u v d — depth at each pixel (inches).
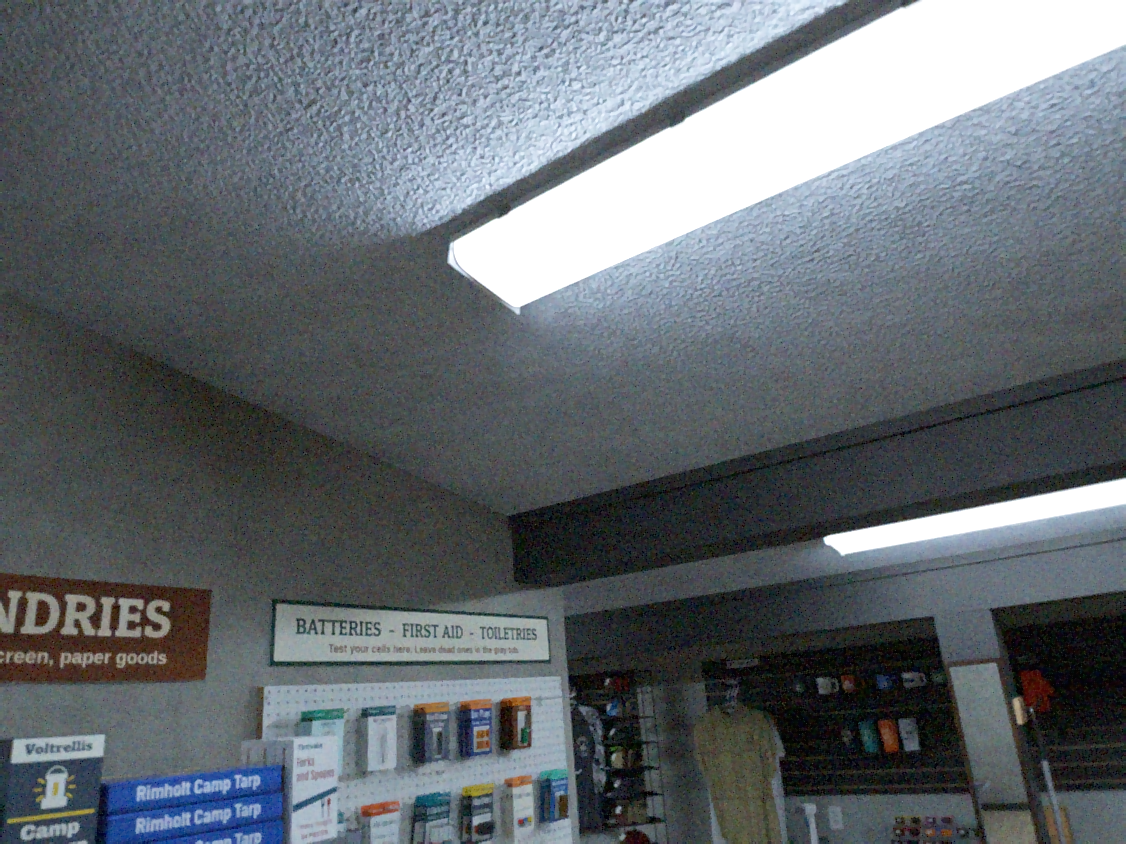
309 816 52.16
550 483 93.67
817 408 75.25
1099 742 135.16
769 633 132.61
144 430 66.35
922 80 38.25
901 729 151.15
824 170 44.07
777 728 164.19
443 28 38.92
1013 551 112.64
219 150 46.45
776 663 174.09
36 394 59.79
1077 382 67.59
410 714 80.74
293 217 51.83
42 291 59.65
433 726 79.39
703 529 87.21
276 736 67.81
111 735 57.76
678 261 55.46
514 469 89.99
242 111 43.77
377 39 39.52
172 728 61.63
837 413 76.12
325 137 45.51
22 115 43.93
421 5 37.77
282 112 43.83
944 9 35.24
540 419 78.35
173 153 46.67
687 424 78.83
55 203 50.65
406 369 69.82
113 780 45.03
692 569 126.07
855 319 61.54
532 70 41.15
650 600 145.15
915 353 65.91
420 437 82.62
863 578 124.73
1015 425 70.48
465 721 84.45
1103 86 40.95
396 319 62.66
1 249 55.00
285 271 57.15
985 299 58.74
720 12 37.85
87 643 57.92
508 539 103.21
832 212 50.56
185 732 62.39
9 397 58.10
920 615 118.90
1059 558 109.46
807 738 166.08
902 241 52.97
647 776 186.99
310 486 79.27
